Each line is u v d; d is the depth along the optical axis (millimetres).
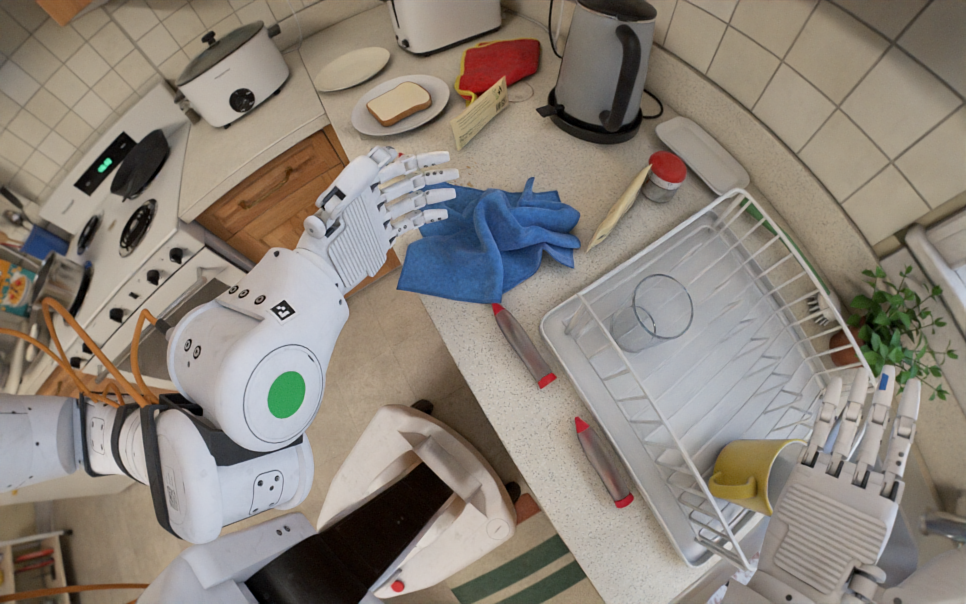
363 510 453
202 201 560
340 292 200
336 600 256
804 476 133
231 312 168
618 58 342
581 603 896
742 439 276
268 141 578
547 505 310
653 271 388
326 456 1194
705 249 392
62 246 605
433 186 434
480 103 457
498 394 359
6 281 463
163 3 427
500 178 465
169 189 591
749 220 407
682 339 353
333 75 635
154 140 662
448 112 534
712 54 360
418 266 422
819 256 358
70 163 526
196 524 103
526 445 336
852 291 315
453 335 388
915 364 177
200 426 124
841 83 206
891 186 205
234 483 131
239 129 624
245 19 625
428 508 584
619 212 363
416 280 415
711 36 339
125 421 168
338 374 1317
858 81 185
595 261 405
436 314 399
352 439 1214
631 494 289
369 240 254
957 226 137
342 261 227
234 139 610
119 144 598
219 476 123
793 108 292
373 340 1357
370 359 1329
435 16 534
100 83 453
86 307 501
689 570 257
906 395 100
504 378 365
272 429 144
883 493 88
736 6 269
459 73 583
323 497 1131
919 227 183
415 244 424
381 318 1389
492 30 634
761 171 400
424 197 298
